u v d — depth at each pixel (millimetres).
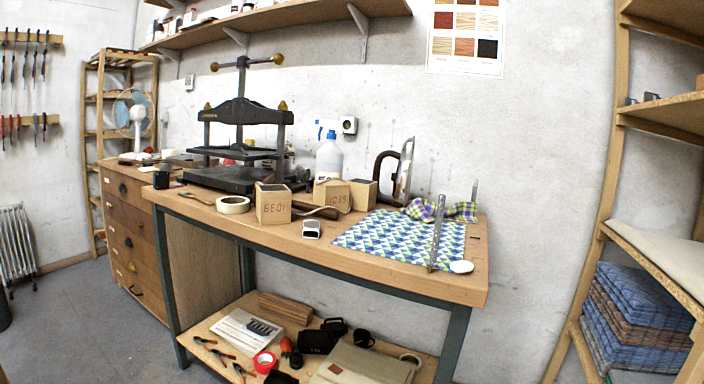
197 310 1362
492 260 1059
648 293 564
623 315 596
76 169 1704
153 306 1333
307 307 1388
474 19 944
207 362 1014
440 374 587
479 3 923
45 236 1490
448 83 1031
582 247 898
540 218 959
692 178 654
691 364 251
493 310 1081
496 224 1035
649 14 571
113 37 1767
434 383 597
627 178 790
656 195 739
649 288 587
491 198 1030
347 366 1000
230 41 1448
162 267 1031
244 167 1235
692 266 427
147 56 1689
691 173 654
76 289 1456
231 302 1472
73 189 1697
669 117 536
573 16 783
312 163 1334
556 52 840
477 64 972
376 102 1162
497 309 1073
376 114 1170
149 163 1276
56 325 1095
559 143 892
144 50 1529
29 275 1335
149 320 1413
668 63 640
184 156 1553
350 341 1267
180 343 1129
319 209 810
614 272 713
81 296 1410
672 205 709
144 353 1167
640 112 610
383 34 1101
